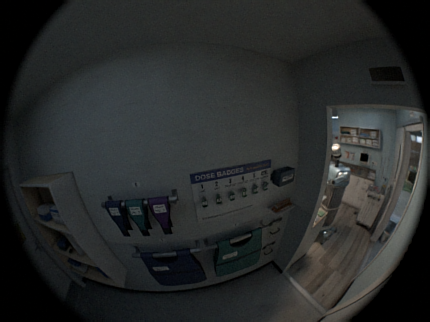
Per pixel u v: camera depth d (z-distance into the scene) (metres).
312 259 1.005
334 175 1.155
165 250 0.701
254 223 0.891
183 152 0.637
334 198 1.179
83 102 0.399
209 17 0.338
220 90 0.637
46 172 0.306
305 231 0.798
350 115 1.796
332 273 0.570
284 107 0.788
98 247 0.431
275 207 0.840
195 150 0.654
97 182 0.503
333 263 0.718
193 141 0.643
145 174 0.593
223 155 0.706
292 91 0.795
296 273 0.900
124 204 0.480
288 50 0.561
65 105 0.339
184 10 0.272
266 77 0.707
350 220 1.282
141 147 0.567
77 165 0.439
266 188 0.799
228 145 0.705
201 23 0.378
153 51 0.481
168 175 0.632
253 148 0.758
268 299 0.651
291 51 0.564
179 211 0.684
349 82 0.350
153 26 0.328
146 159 0.584
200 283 0.905
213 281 0.955
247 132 0.727
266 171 0.807
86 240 0.353
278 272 1.031
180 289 0.852
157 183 0.620
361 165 1.619
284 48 0.550
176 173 0.644
